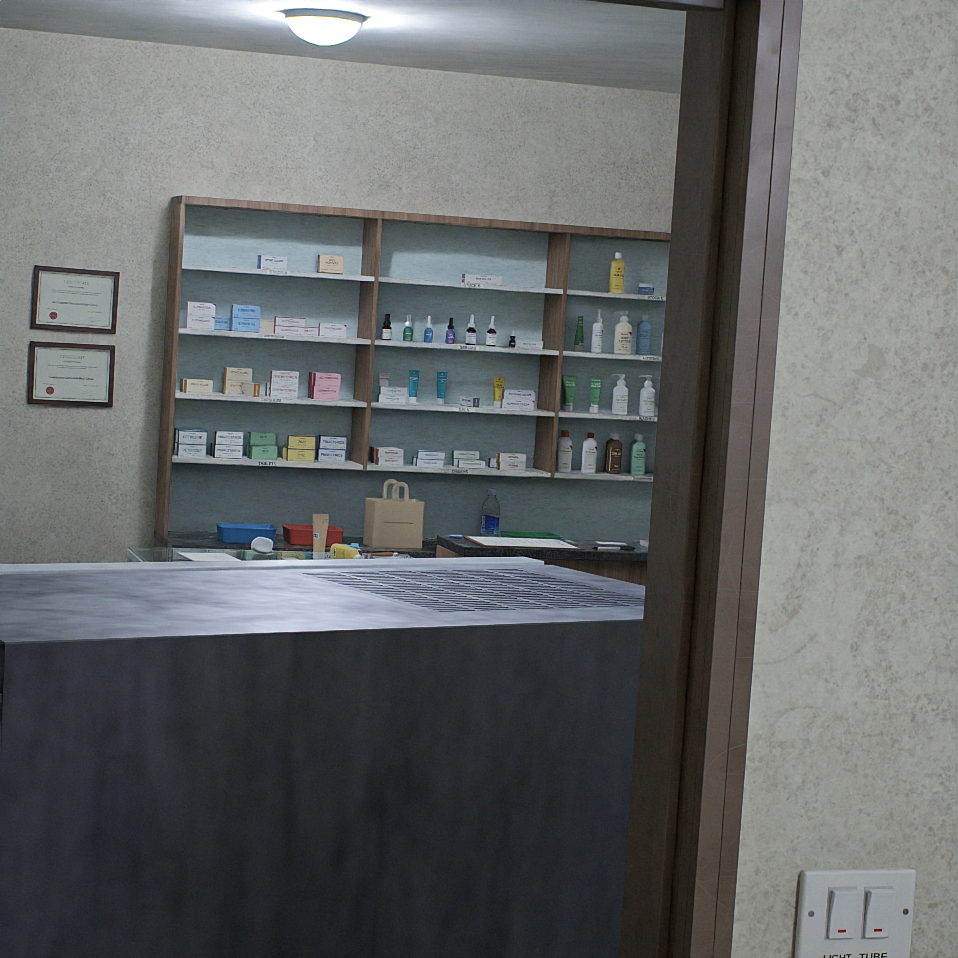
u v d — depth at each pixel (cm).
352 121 841.9
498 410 845.8
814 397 190.6
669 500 199.8
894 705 195.8
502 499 872.6
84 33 801.8
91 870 274.2
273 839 288.7
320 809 292.4
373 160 845.8
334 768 293.0
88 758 272.4
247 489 841.8
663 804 195.3
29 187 808.7
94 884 274.6
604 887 321.6
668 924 195.8
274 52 824.3
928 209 192.1
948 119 191.8
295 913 291.8
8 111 803.9
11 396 814.1
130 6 714.6
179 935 282.2
